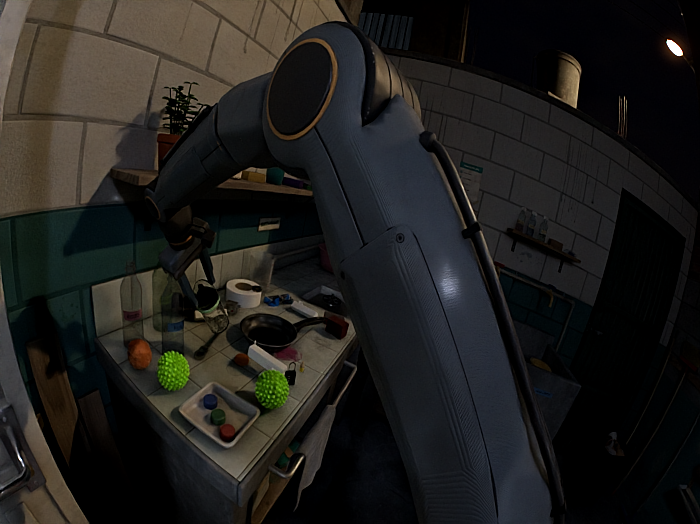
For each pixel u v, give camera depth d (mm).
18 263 360
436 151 146
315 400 776
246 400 660
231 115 231
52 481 223
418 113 196
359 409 1718
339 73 144
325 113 152
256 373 767
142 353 593
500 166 1654
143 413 549
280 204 1476
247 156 250
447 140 1763
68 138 419
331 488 1346
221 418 557
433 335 128
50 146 377
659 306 1211
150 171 640
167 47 581
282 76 168
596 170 1344
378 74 144
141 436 643
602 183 1340
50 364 464
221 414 568
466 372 125
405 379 137
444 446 125
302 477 617
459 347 127
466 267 135
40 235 412
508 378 125
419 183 142
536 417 116
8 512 117
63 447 475
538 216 1603
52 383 466
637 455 1140
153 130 661
